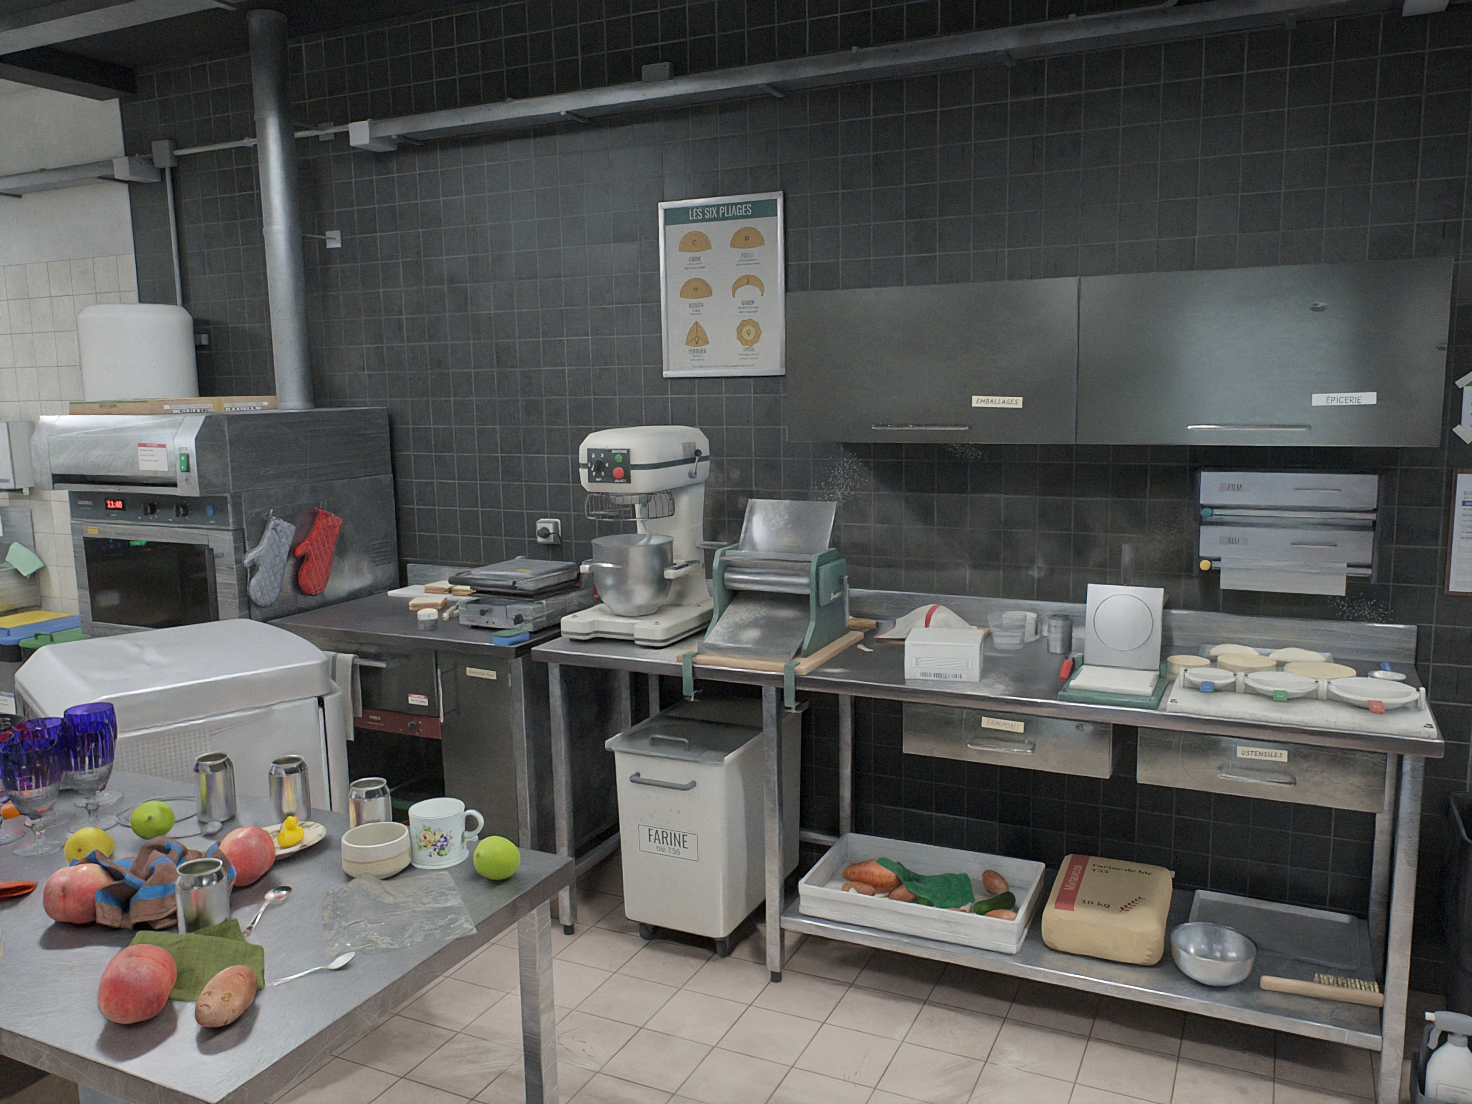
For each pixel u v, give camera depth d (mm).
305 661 2922
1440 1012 2500
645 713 4043
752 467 3728
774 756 3093
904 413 3112
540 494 4105
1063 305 2894
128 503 3892
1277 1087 2691
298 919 1670
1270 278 2685
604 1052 2883
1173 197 3078
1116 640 2865
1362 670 2922
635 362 3861
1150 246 3120
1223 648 3062
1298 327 2674
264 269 4523
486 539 4237
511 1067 2828
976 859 3331
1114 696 2660
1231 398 2757
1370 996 2654
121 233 4843
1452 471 2890
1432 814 3019
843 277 3506
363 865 1780
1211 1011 2691
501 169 3982
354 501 4175
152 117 4670
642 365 3852
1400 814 2455
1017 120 3222
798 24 3455
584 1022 3019
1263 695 2645
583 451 3329
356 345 4376
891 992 3139
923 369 3072
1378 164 2866
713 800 3188
